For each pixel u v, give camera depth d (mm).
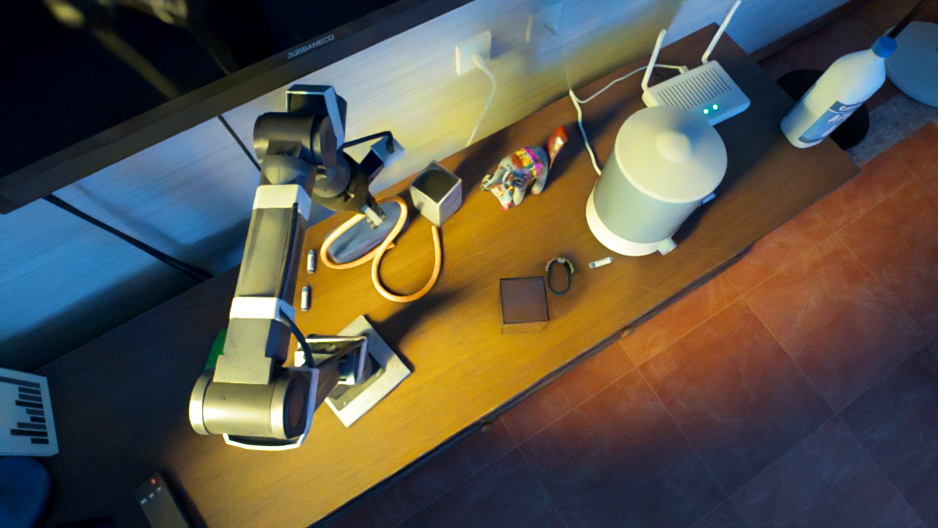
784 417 1393
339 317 914
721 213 1002
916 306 1513
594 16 1076
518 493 1314
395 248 963
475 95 1082
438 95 1014
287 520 797
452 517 1291
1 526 756
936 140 1728
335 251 915
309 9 544
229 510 800
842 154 1057
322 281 937
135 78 500
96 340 890
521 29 982
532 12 948
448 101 1048
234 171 879
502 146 1046
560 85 1239
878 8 1940
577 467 1339
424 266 951
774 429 1381
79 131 514
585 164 1035
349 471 824
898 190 1654
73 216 768
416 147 1125
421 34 852
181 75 525
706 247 975
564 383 1415
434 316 918
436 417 856
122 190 779
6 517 758
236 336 459
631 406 1397
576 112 1080
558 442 1360
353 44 616
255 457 829
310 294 928
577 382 1417
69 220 770
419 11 628
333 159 576
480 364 889
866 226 1605
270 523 795
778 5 1542
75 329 996
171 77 521
